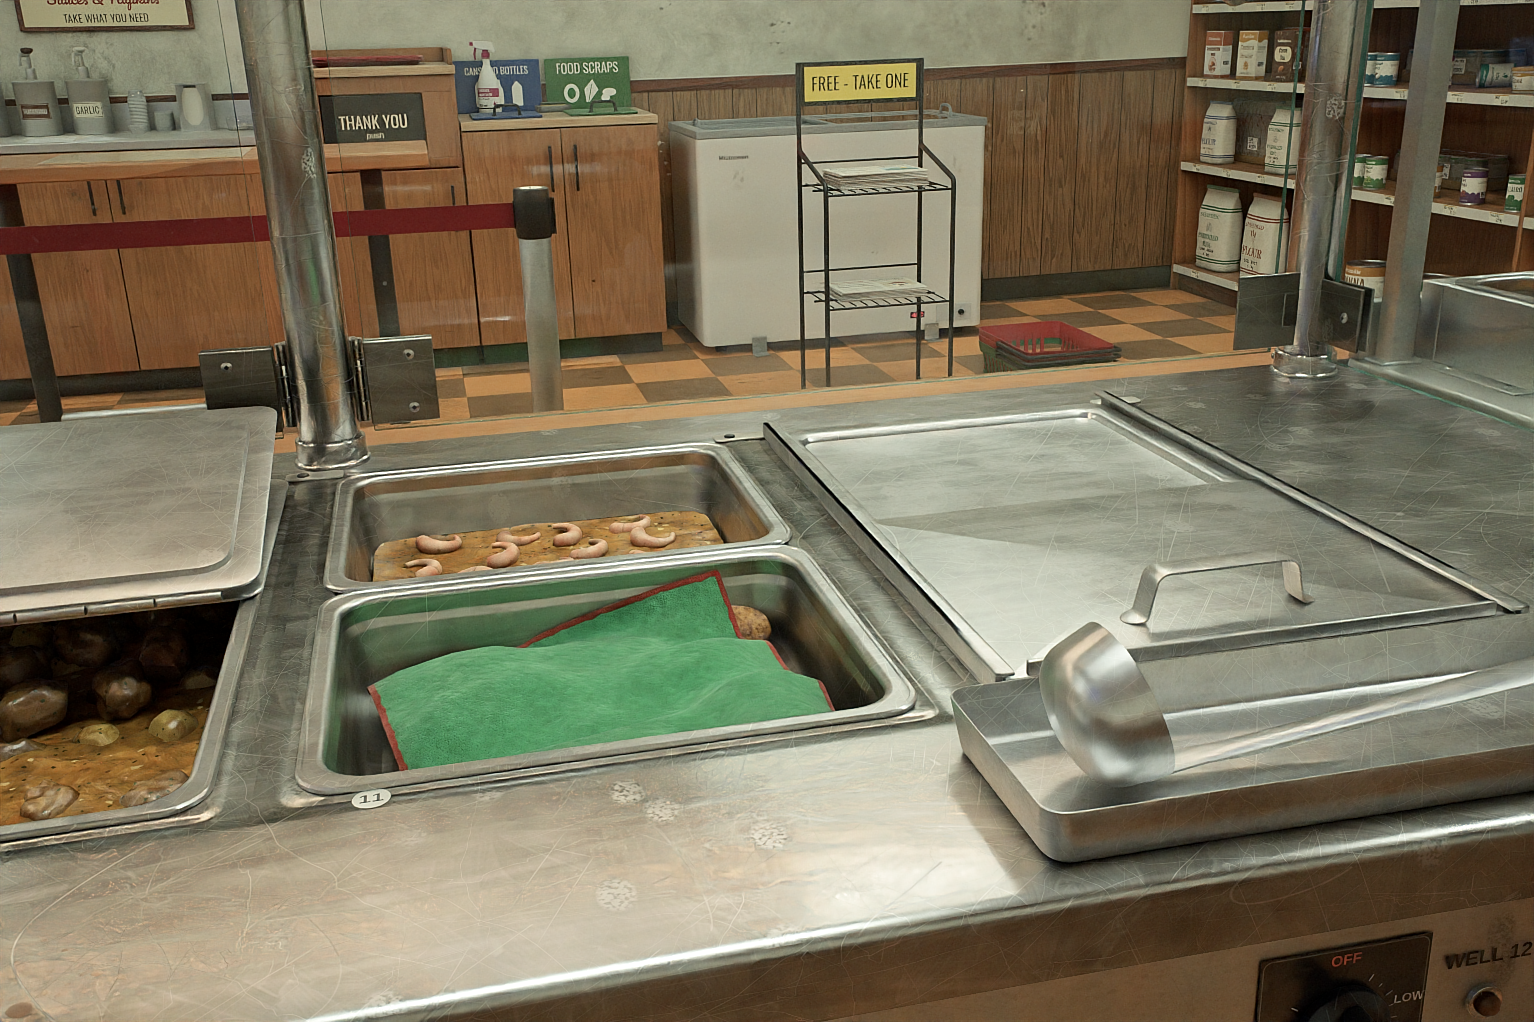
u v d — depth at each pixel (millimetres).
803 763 706
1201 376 1418
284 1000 547
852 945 578
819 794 678
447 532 1190
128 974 566
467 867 628
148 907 608
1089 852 613
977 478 1132
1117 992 670
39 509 982
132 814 674
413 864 632
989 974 598
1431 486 1079
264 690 803
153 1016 541
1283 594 861
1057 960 604
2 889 625
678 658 878
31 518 971
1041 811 607
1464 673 777
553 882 615
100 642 1000
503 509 1197
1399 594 857
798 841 640
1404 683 768
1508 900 653
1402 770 634
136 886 623
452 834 654
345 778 700
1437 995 718
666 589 965
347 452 1202
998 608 853
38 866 641
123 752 888
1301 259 1368
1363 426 1235
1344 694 759
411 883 618
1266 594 862
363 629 921
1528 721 727
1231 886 613
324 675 813
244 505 1001
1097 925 603
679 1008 567
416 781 698
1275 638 794
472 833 654
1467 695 698
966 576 903
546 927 585
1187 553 930
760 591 982
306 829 662
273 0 1083
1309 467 1132
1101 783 658
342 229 2710
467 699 847
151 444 1064
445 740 827
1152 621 829
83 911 607
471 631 942
